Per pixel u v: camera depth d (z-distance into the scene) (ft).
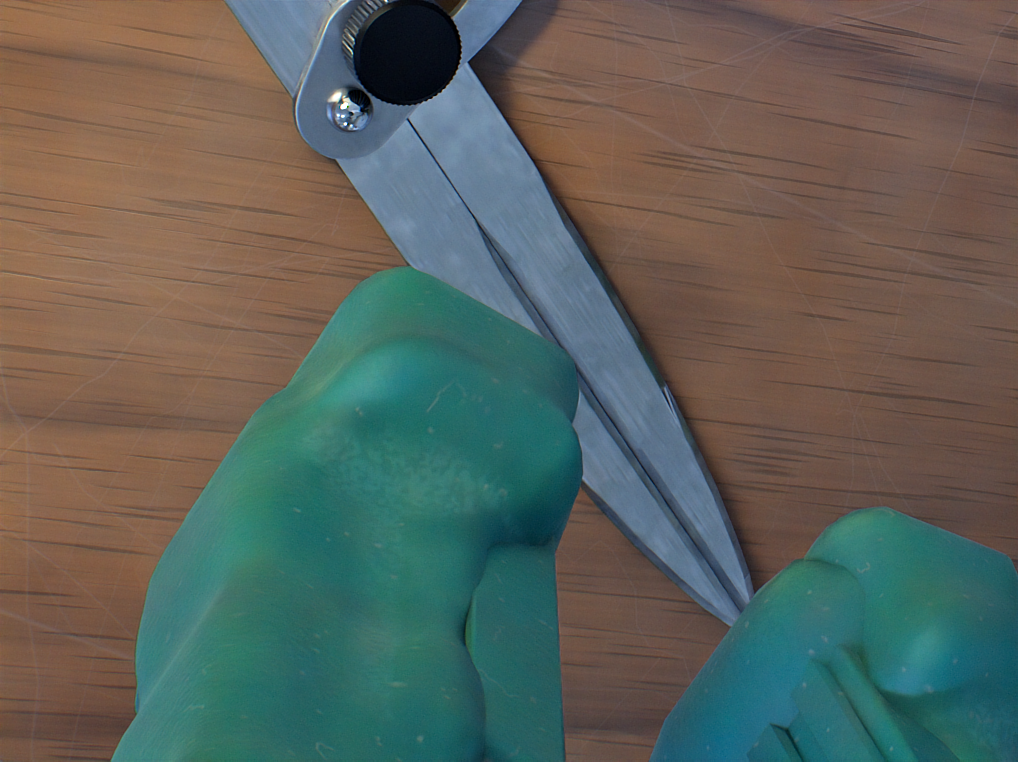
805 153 1.054
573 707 1.083
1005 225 1.095
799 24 1.039
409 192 0.989
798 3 1.036
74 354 0.973
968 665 0.553
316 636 0.444
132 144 0.960
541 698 0.464
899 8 1.052
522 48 1.002
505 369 0.520
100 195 0.961
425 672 0.446
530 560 0.510
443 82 0.959
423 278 0.538
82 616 1.000
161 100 0.959
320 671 0.435
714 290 1.056
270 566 0.464
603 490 1.049
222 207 0.978
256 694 0.420
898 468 1.107
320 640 0.443
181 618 0.476
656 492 1.060
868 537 0.577
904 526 0.579
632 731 1.095
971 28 1.066
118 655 1.009
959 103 1.072
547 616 0.493
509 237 1.007
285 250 0.990
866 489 1.104
